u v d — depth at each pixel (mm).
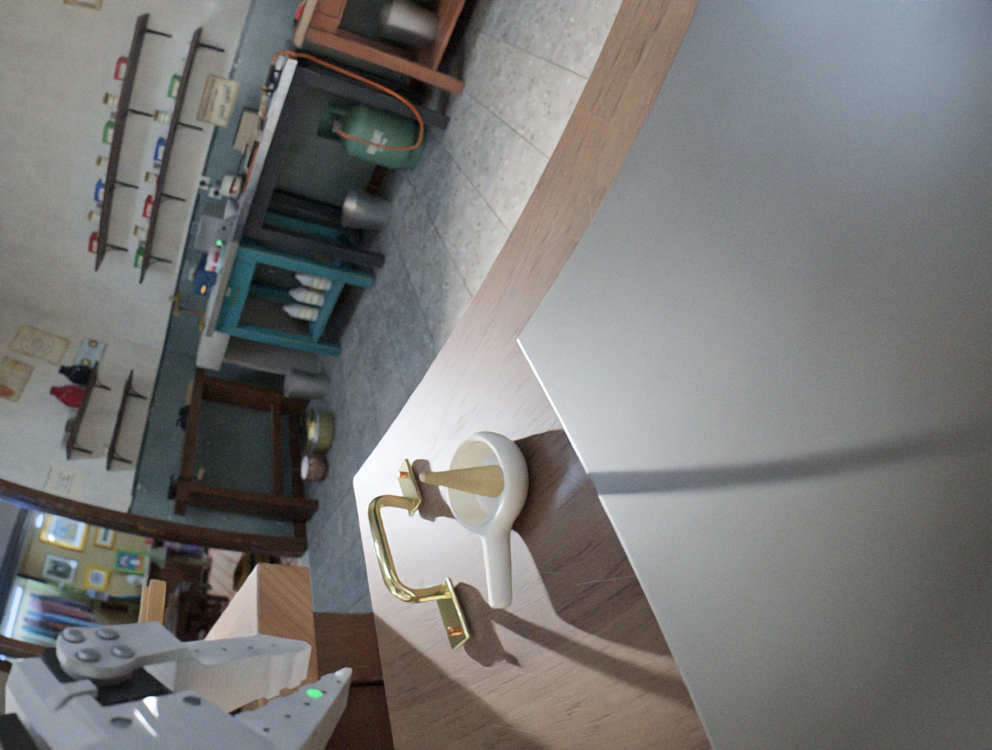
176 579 5527
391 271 2662
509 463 180
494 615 165
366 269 3057
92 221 2982
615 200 160
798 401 77
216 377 3648
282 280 3484
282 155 2443
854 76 76
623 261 149
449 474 190
